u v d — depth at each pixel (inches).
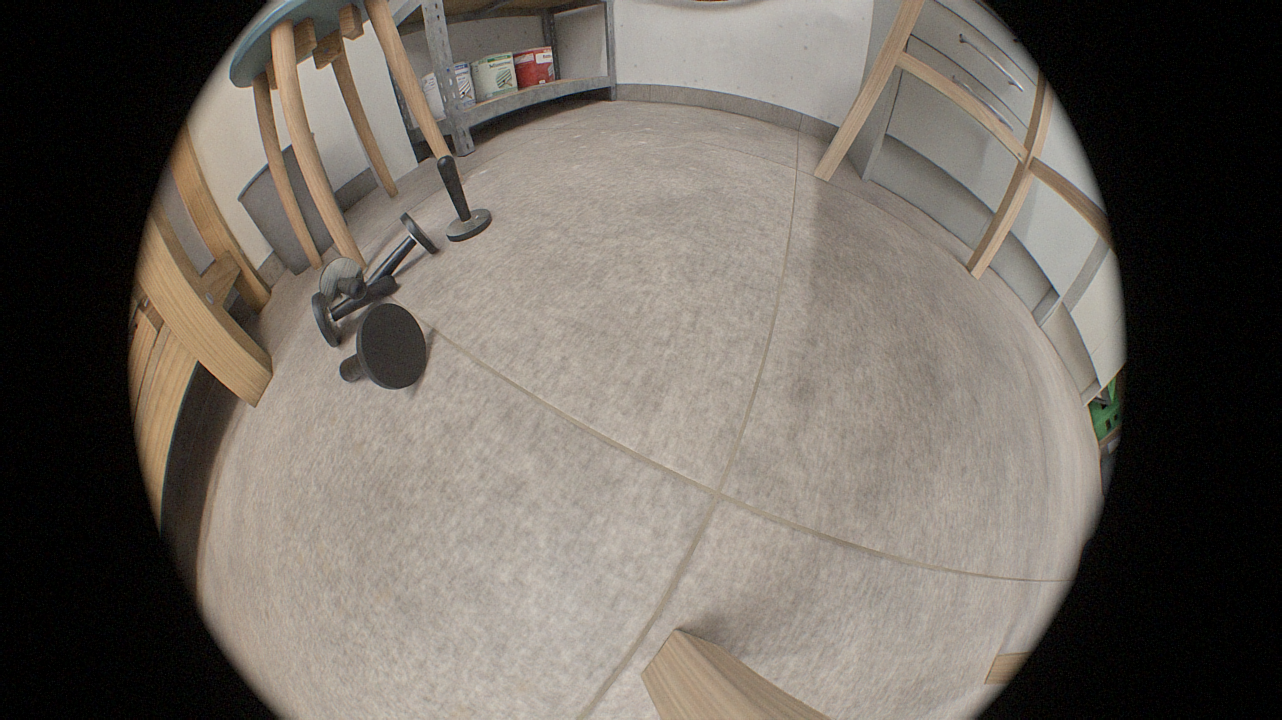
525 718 2.59
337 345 8.27
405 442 6.45
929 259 11.76
